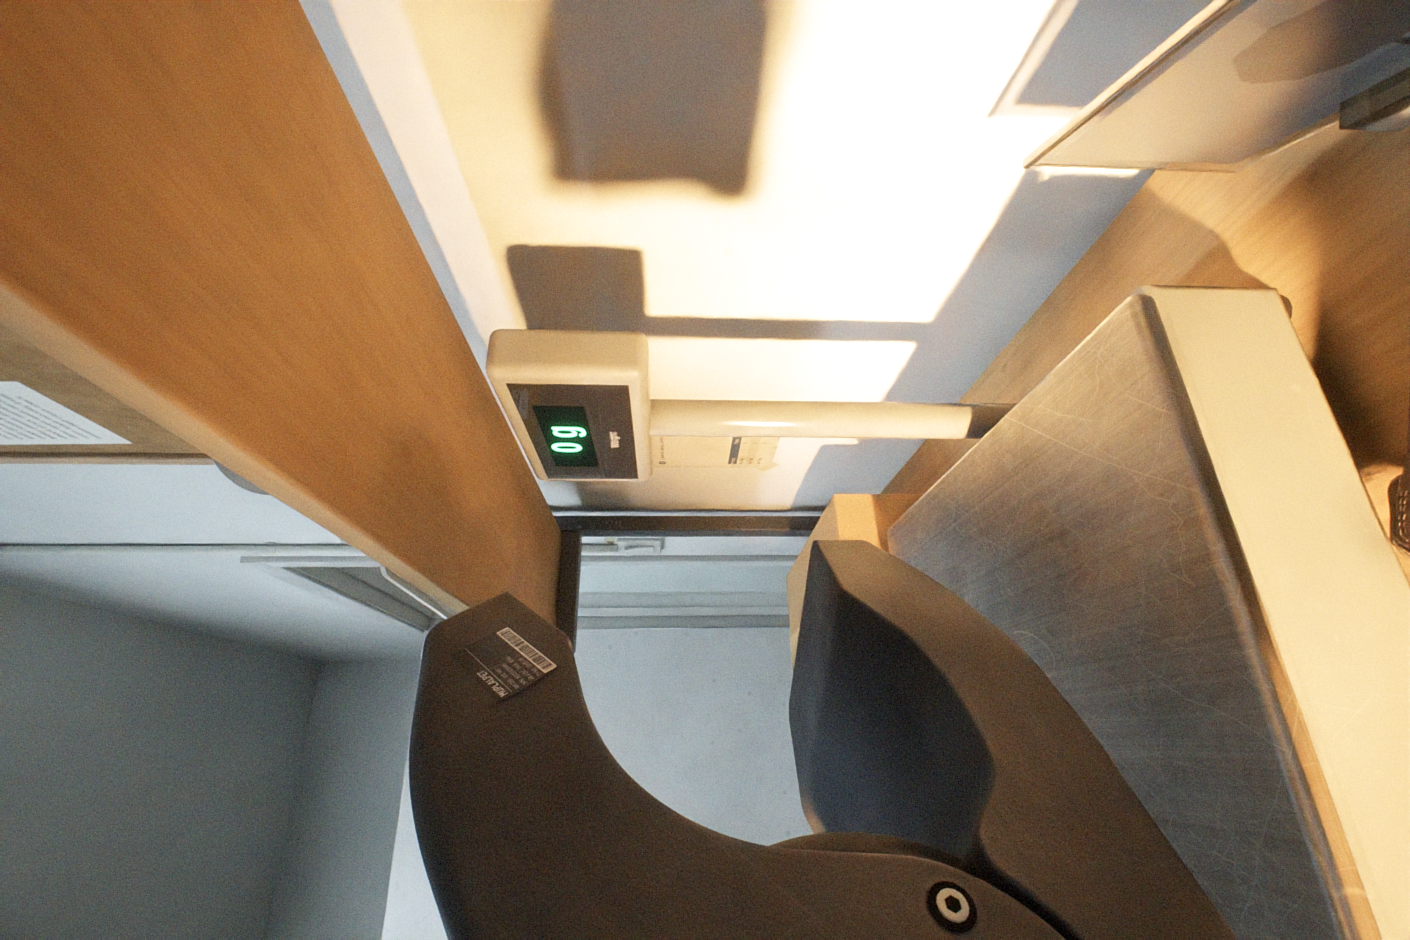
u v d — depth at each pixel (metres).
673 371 0.694
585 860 0.073
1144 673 0.301
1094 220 0.501
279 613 1.872
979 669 0.101
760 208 0.484
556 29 0.360
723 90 0.396
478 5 0.348
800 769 0.161
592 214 0.486
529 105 0.403
